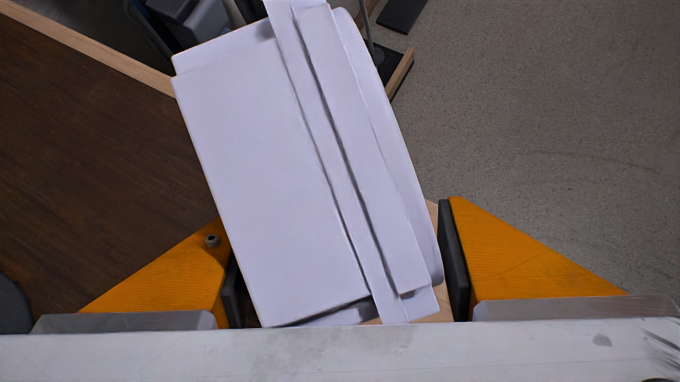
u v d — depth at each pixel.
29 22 0.307
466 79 1.194
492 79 1.184
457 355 0.052
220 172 0.082
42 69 0.290
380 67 1.210
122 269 0.245
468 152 1.137
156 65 0.689
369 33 1.056
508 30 1.219
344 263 0.081
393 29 1.254
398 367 0.051
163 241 0.247
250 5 0.653
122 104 0.275
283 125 0.081
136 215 0.253
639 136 1.095
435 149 1.150
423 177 1.133
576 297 0.076
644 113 1.109
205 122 0.082
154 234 0.248
